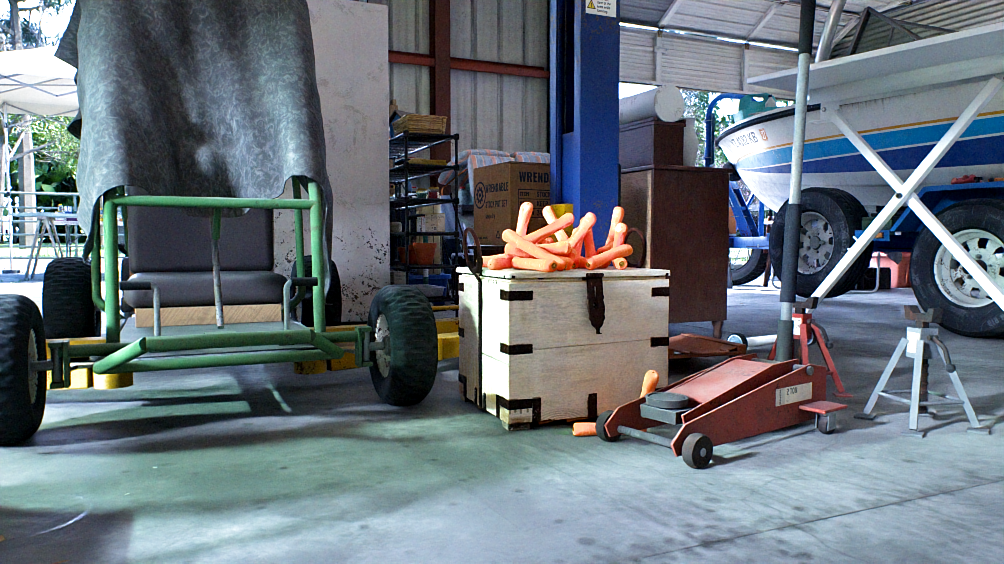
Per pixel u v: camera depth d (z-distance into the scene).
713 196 3.390
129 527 1.182
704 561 1.058
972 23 7.957
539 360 1.799
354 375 2.525
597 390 1.861
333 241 3.818
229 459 1.551
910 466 1.506
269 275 2.448
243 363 1.787
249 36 2.395
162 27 2.266
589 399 1.852
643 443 1.677
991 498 1.319
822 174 4.664
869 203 4.420
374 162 3.885
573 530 1.171
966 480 1.418
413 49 7.514
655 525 1.192
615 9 3.079
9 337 1.557
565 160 3.218
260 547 1.105
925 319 1.808
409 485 1.387
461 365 2.124
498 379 1.838
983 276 2.517
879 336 3.577
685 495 1.333
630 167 3.406
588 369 1.849
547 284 1.795
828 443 1.678
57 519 1.216
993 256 3.480
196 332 2.168
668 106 3.268
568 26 3.283
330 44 3.757
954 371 1.796
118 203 1.815
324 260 2.277
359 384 2.366
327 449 1.626
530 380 1.793
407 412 1.979
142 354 1.575
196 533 1.158
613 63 3.090
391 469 1.484
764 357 2.925
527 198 3.581
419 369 1.920
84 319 2.673
